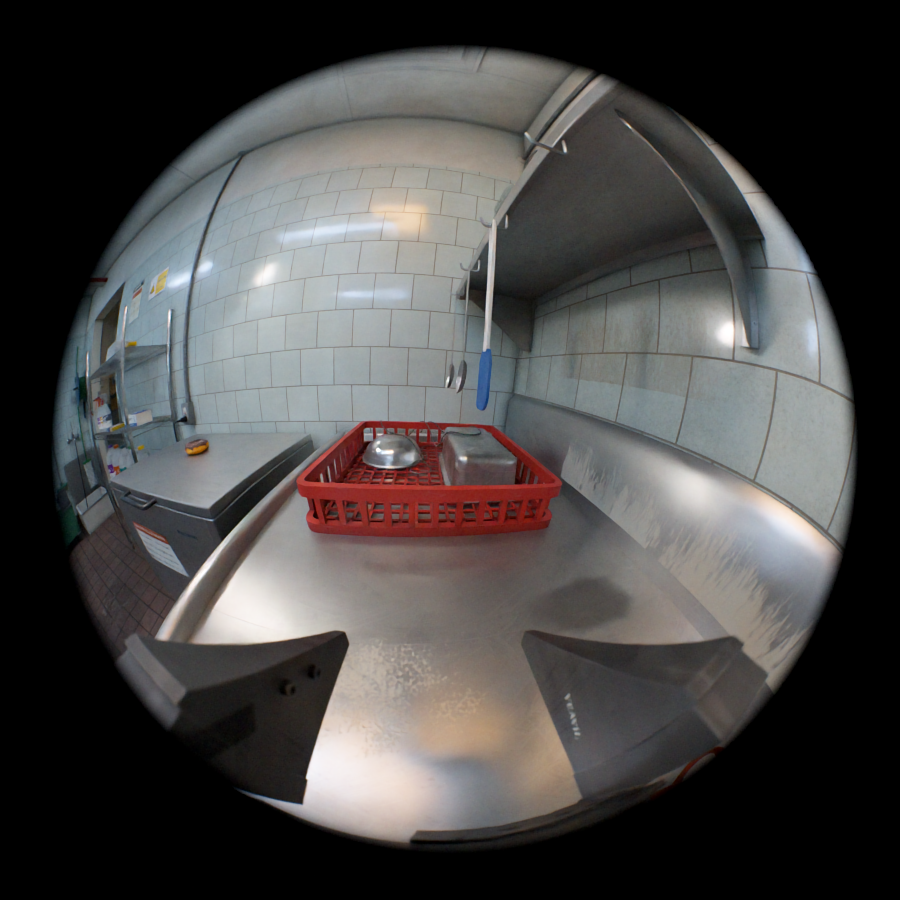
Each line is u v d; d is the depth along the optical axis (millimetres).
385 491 334
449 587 278
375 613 225
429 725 107
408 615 230
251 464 483
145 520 233
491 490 362
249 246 482
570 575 299
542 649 67
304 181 406
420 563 317
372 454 613
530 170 142
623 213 175
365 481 525
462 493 356
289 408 800
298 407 808
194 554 302
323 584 248
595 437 443
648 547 284
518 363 896
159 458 379
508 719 113
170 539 272
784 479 75
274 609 187
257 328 649
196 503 275
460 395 914
